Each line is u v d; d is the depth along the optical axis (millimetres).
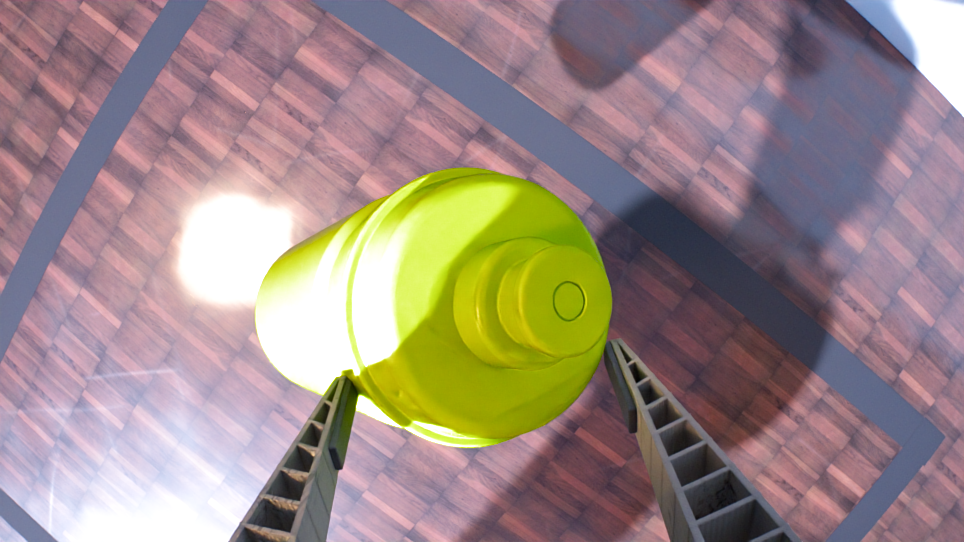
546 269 135
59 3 518
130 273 533
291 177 514
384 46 498
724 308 495
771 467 502
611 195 494
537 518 522
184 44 511
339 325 172
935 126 465
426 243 152
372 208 196
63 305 542
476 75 495
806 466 500
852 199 478
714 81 480
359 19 498
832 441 496
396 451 527
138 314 536
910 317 481
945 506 491
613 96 488
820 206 481
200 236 524
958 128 463
